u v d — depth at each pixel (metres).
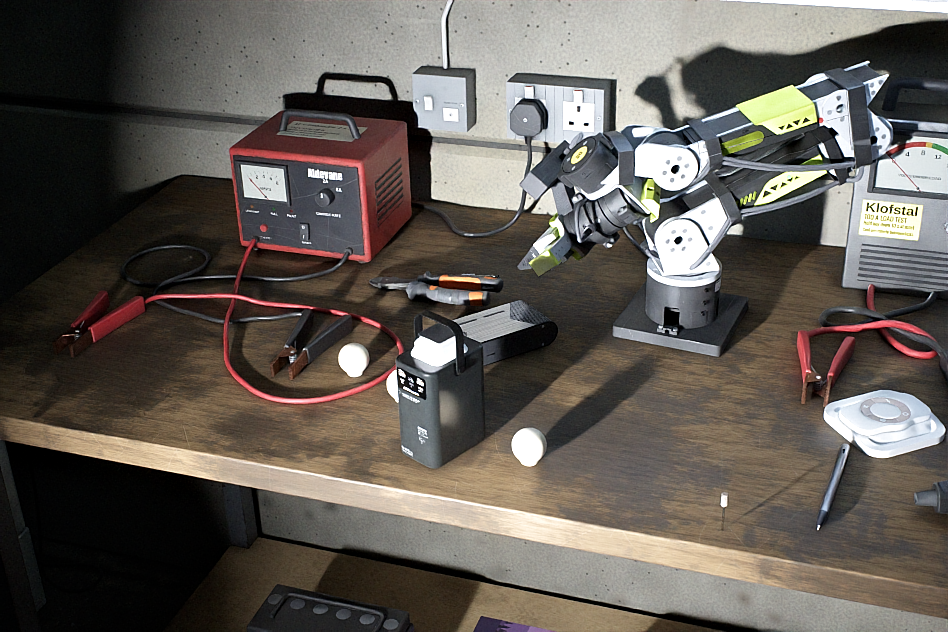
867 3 1.464
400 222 1.917
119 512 2.624
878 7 1.464
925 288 1.696
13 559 1.752
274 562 2.410
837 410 1.454
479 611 2.273
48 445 1.503
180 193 2.096
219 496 2.507
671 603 2.262
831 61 1.734
